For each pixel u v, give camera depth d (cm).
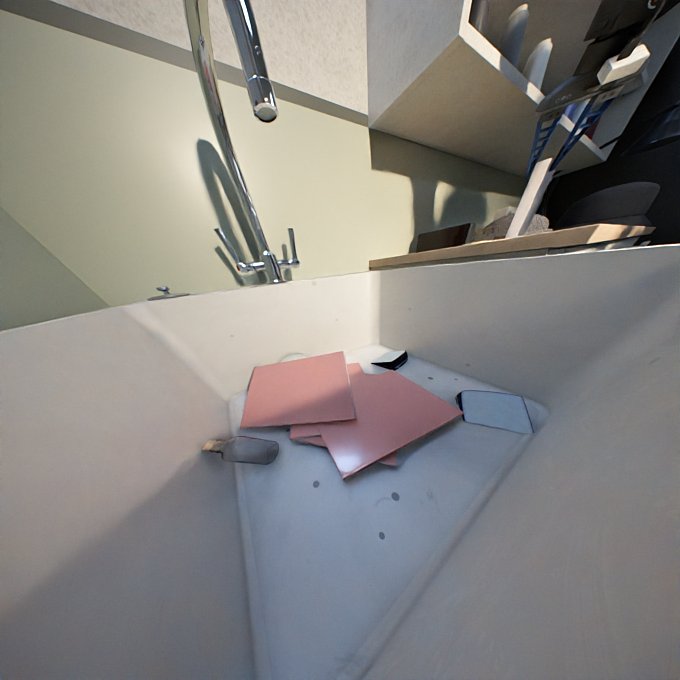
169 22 23.3
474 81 32.4
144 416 17.3
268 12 26.6
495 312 30.2
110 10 21.2
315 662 12.5
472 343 35.5
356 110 37.7
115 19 21.6
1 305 17.3
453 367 41.2
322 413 28.6
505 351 31.5
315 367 35.0
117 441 13.6
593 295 21.5
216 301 32.3
